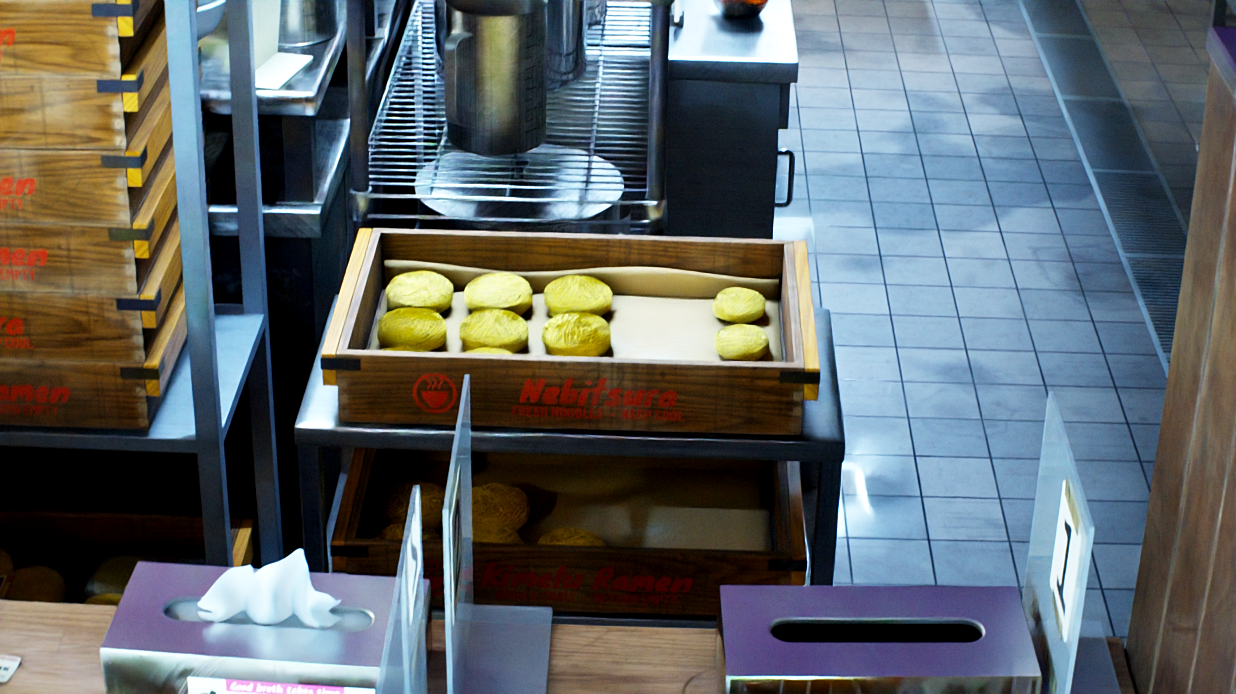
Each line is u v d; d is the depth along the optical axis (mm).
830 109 5928
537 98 3186
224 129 3375
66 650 1843
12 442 2822
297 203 3131
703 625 2909
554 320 2928
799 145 5704
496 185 3105
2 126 2630
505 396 2763
